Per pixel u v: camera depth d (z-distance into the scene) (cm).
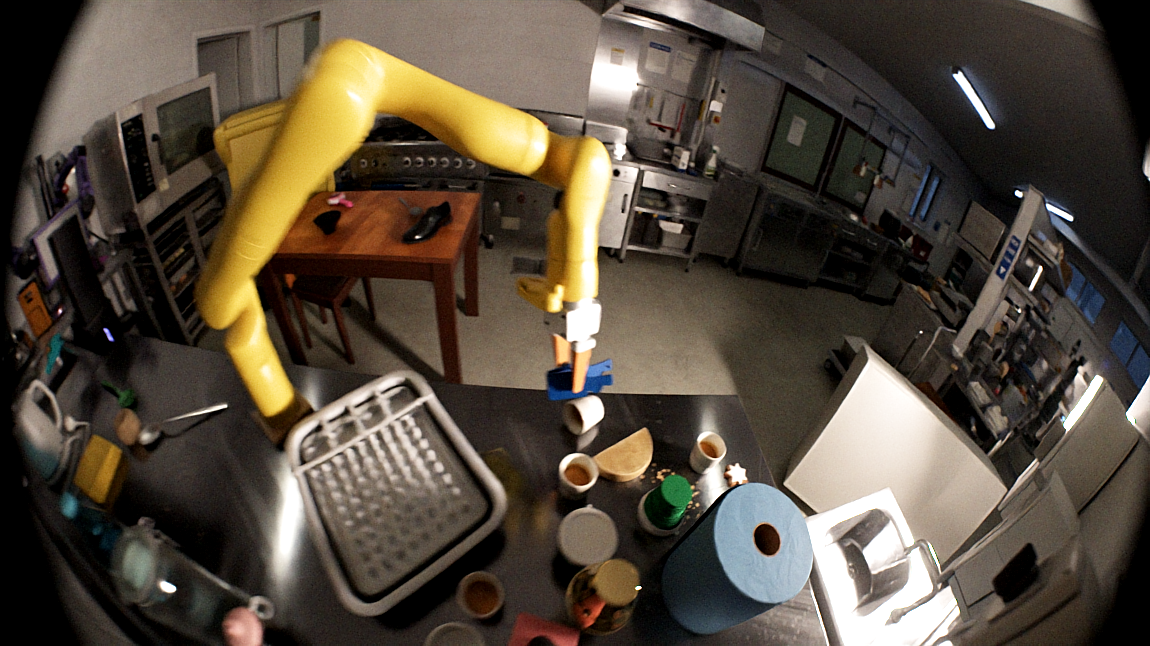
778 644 41.8
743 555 36.4
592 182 42.3
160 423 39.1
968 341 148.1
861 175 305.7
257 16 162.9
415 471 53.2
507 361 204.5
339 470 48.2
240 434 48.6
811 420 209.9
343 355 179.7
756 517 40.5
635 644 42.2
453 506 50.7
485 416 69.7
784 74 272.1
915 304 202.1
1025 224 94.0
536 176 44.9
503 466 62.3
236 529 35.8
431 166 241.8
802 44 251.8
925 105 255.1
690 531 52.3
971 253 150.1
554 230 46.3
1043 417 194.2
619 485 63.8
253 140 129.6
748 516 40.6
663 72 279.2
